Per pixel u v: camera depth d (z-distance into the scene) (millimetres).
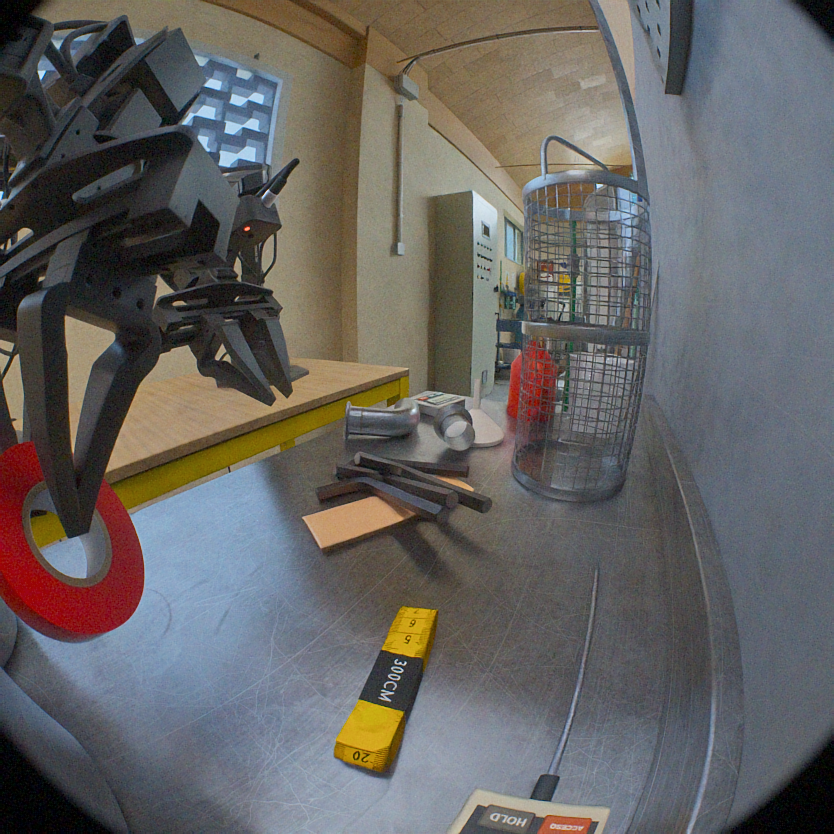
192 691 91
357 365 811
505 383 4749
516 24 1858
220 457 373
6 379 603
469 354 3501
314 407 519
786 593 51
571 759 68
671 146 257
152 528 213
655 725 70
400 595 185
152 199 54
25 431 65
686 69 123
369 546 233
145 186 54
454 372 3639
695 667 74
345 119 1996
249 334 292
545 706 101
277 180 222
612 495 284
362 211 2178
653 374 495
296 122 1656
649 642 122
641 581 172
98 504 78
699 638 85
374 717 86
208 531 227
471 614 169
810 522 53
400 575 203
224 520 245
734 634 71
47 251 52
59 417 52
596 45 2055
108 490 87
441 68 2465
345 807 51
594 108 3445
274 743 78
